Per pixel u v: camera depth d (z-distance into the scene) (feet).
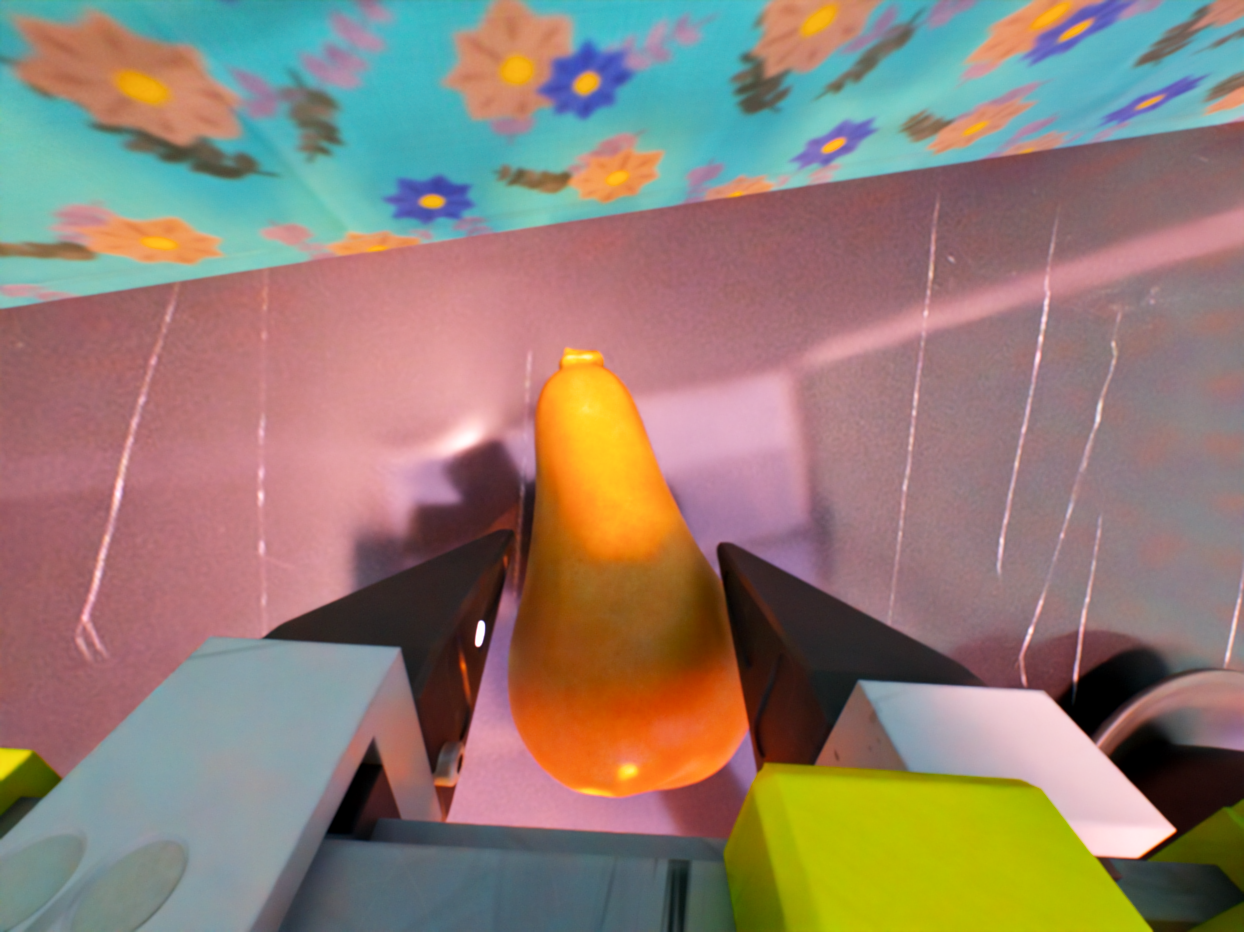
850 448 0.540
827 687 0.199
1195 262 0.596
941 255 0.538
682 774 0.318
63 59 0.205
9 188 0.271
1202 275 0.599
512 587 0.492
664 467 0.507
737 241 0.498
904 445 0.551
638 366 0.493
